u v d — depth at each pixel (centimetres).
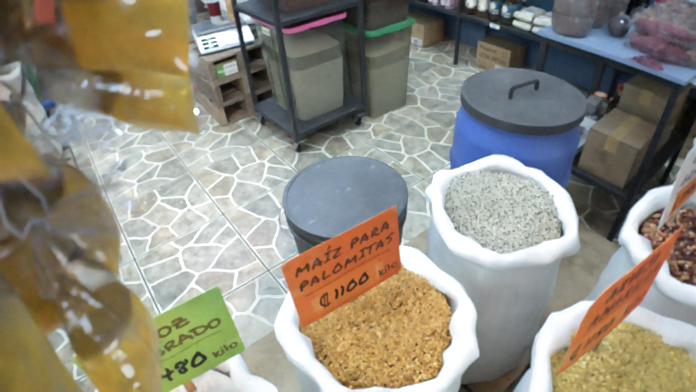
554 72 291.9
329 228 92.7
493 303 87.2
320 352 67.3
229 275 168.9
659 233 72.4
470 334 65.4
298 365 63.2
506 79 126.7
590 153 155.1
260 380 61.4
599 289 83.6
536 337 58.6
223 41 241.5
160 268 173.4
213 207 202.1
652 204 76.9
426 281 76.2
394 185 102.8
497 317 89.6
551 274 84.8
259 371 123.4
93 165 238.1
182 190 214.0
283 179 216.0
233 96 257.3
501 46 286.3
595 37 139.7
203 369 60.7
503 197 91.0
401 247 81.0
